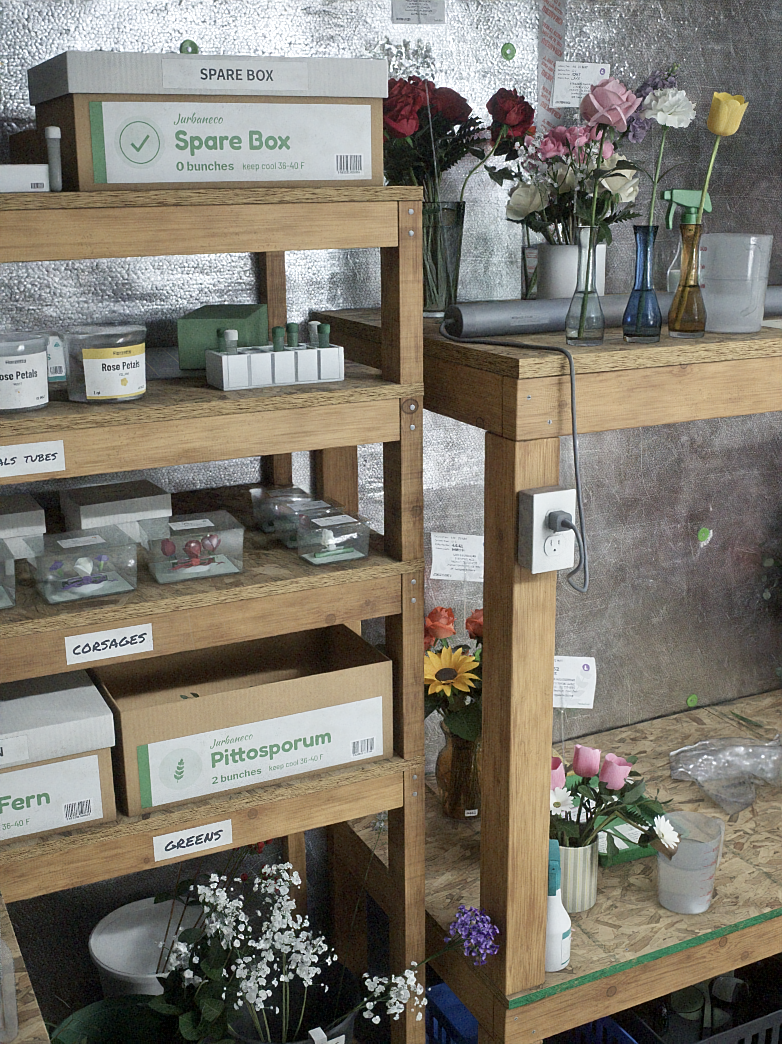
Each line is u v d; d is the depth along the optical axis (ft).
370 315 7.328
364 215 5.577
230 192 5.278
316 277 7.593
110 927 7.841
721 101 5.681
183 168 5.248
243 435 5.575
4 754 5.466
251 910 8.494
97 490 6.575
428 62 7.152
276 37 7.128
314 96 5.426
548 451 5.701
